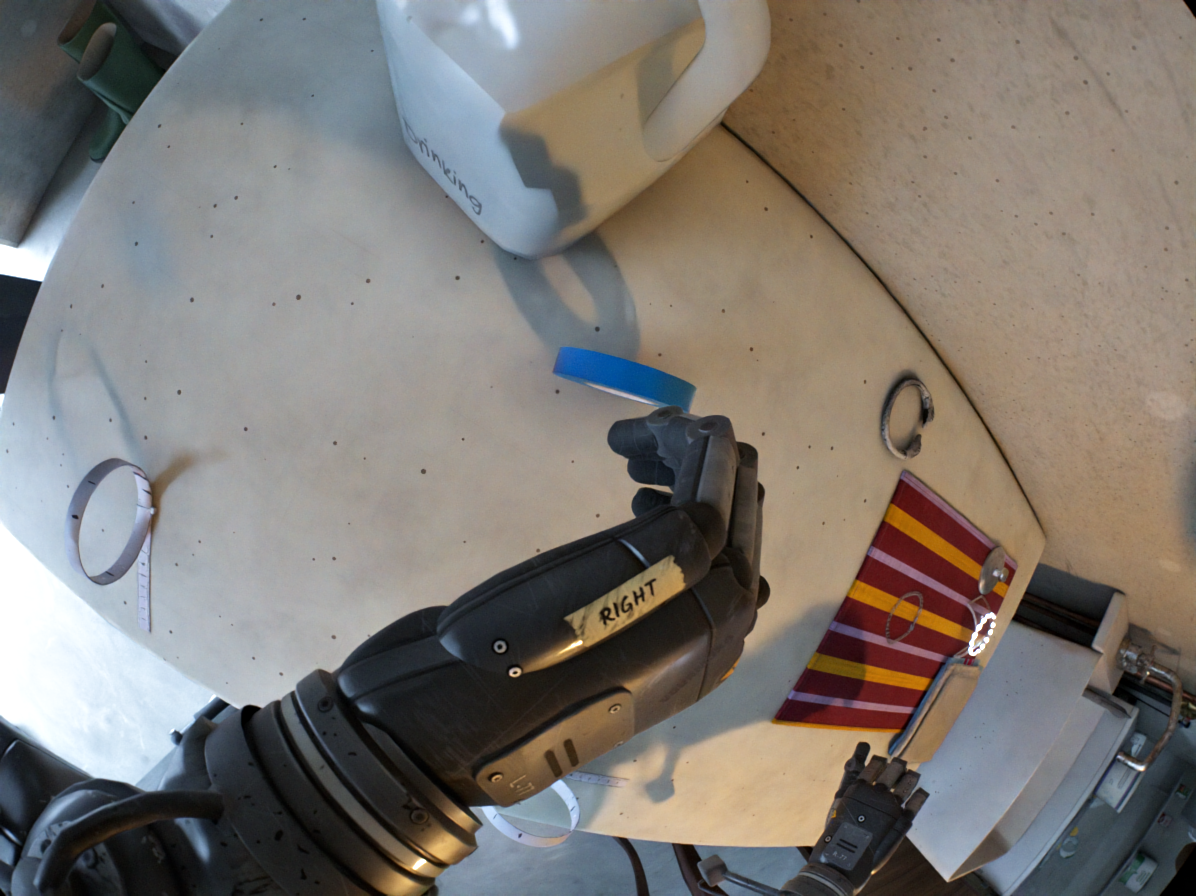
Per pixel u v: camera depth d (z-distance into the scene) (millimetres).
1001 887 586
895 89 205
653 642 99
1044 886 1205
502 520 311
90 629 808
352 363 275
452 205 277
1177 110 71
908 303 390
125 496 240
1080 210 170
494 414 301
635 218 307
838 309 358
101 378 226
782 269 340
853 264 357
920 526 415
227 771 62
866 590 404
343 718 78
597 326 310
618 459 326
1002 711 577
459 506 303
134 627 248
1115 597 475
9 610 706
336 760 71
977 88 163
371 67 247
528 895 1266
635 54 152
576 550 101
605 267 306
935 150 224
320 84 241
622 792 371
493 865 1205
